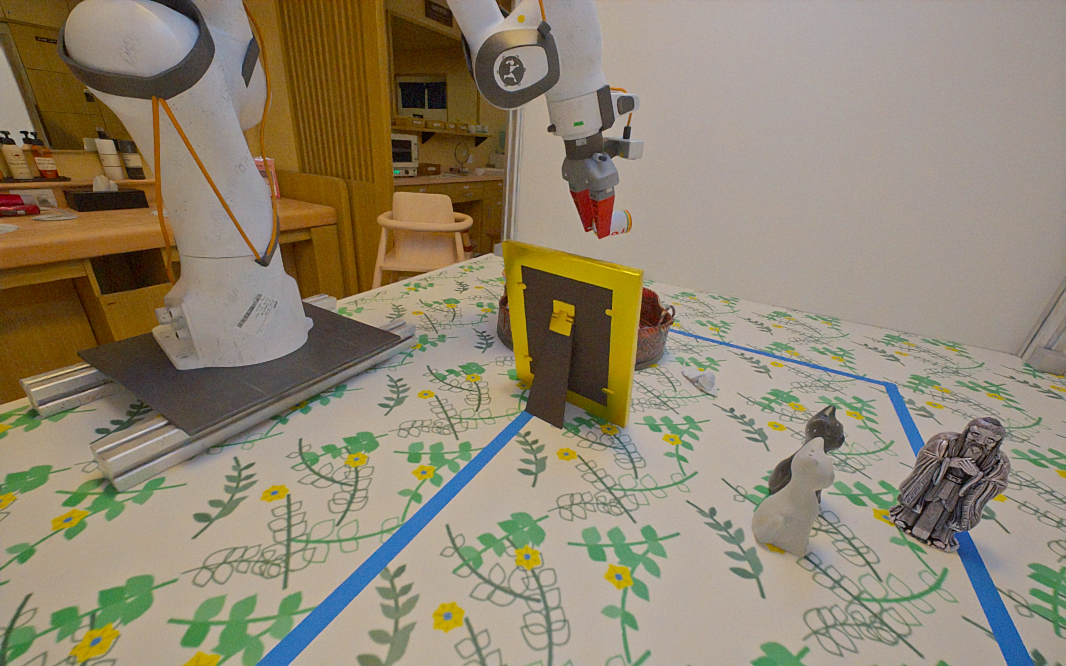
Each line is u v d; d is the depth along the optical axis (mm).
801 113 909
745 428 565
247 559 348
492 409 567
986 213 818
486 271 1176
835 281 977
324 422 519
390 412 546
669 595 343
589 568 361
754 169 985
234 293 516
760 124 951
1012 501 470
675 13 963
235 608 312
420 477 445
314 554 356
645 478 465
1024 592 367
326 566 347
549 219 1294
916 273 900
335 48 1978
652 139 1074
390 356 678
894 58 812
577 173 645
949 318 897
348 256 2334
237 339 532
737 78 945
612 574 357
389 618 313
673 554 379
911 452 540
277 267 554
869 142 869
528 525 398
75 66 345
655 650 305
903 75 813
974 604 353
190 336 541
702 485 461
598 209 648
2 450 442
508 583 344
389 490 426
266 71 522
